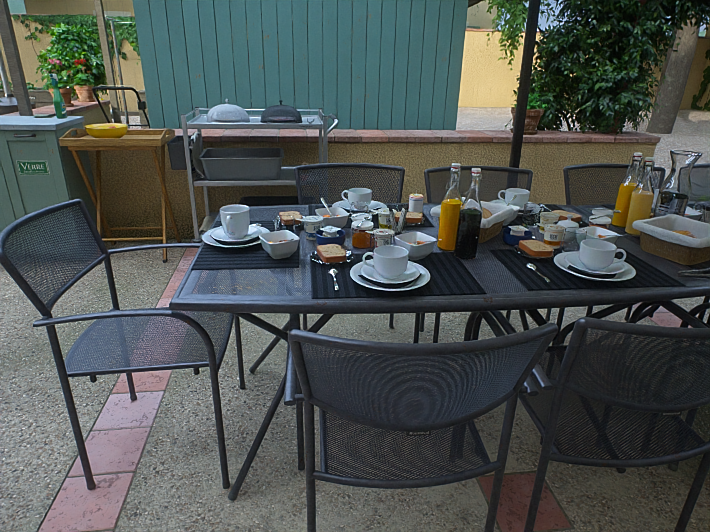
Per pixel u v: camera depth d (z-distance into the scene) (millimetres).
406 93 4179
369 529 1463
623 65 3764
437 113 4279
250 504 1536
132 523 1465
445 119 4309
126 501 1537
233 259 1440
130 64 10990
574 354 1025
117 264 3274
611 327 947
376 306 1202
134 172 3526
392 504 1548
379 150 3701
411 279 1260
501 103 12444
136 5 3670
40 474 1628
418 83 4160
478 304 1224
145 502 1535
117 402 1975
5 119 3068
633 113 3834
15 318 2579
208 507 1523
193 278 1314
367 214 1632
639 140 3928
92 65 6000
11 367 2177
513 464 1714
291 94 4059
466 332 1510
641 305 1535
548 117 4106
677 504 1572
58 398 1988
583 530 1476
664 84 7970
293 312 1200
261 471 1660
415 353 850
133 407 1949
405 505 1545
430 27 4001
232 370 2192
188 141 2962
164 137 3101
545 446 1172
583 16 3811
